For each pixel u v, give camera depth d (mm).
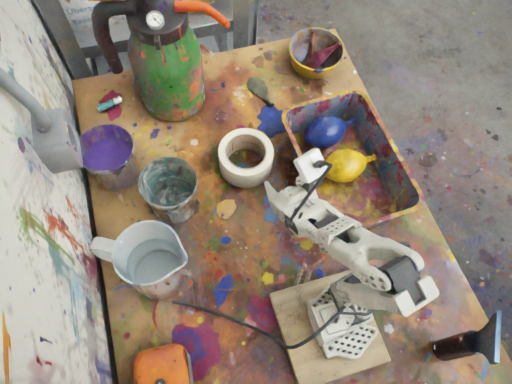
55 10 796
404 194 752
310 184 600
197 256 732
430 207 1737
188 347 669
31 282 431
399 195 766
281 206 637
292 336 666
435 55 2095
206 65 918
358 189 798
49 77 730
